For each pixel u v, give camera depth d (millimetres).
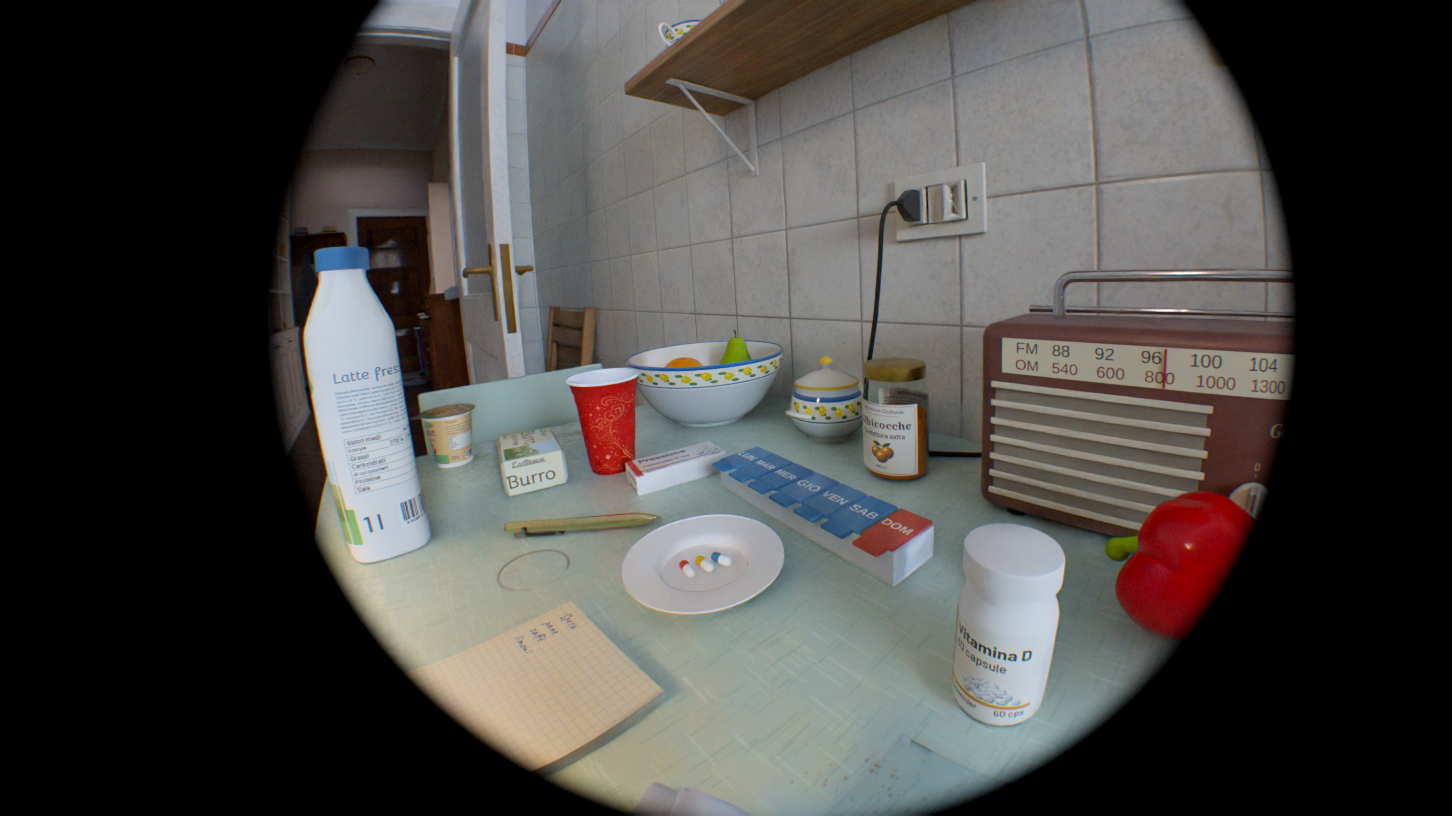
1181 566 186
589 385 462
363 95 3755
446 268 4045
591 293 1417
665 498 432
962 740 173
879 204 607
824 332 705
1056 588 170
